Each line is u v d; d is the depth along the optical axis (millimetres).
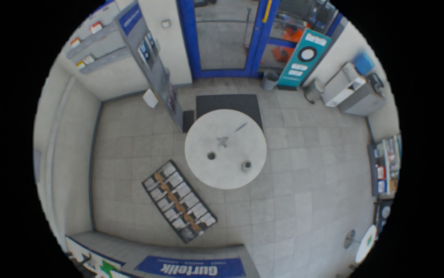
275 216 1604
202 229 1436
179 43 1246
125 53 1132
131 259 962
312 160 1786
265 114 1951
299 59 1445
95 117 1829
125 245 1250
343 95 1599
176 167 1669
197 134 1087
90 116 1694
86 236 1097
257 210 1630
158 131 1878
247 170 978
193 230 1431
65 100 1045
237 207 1642
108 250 991
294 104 2011
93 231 1349
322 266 1321
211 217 1485
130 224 1547
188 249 1399
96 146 1820
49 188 736
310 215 1587
